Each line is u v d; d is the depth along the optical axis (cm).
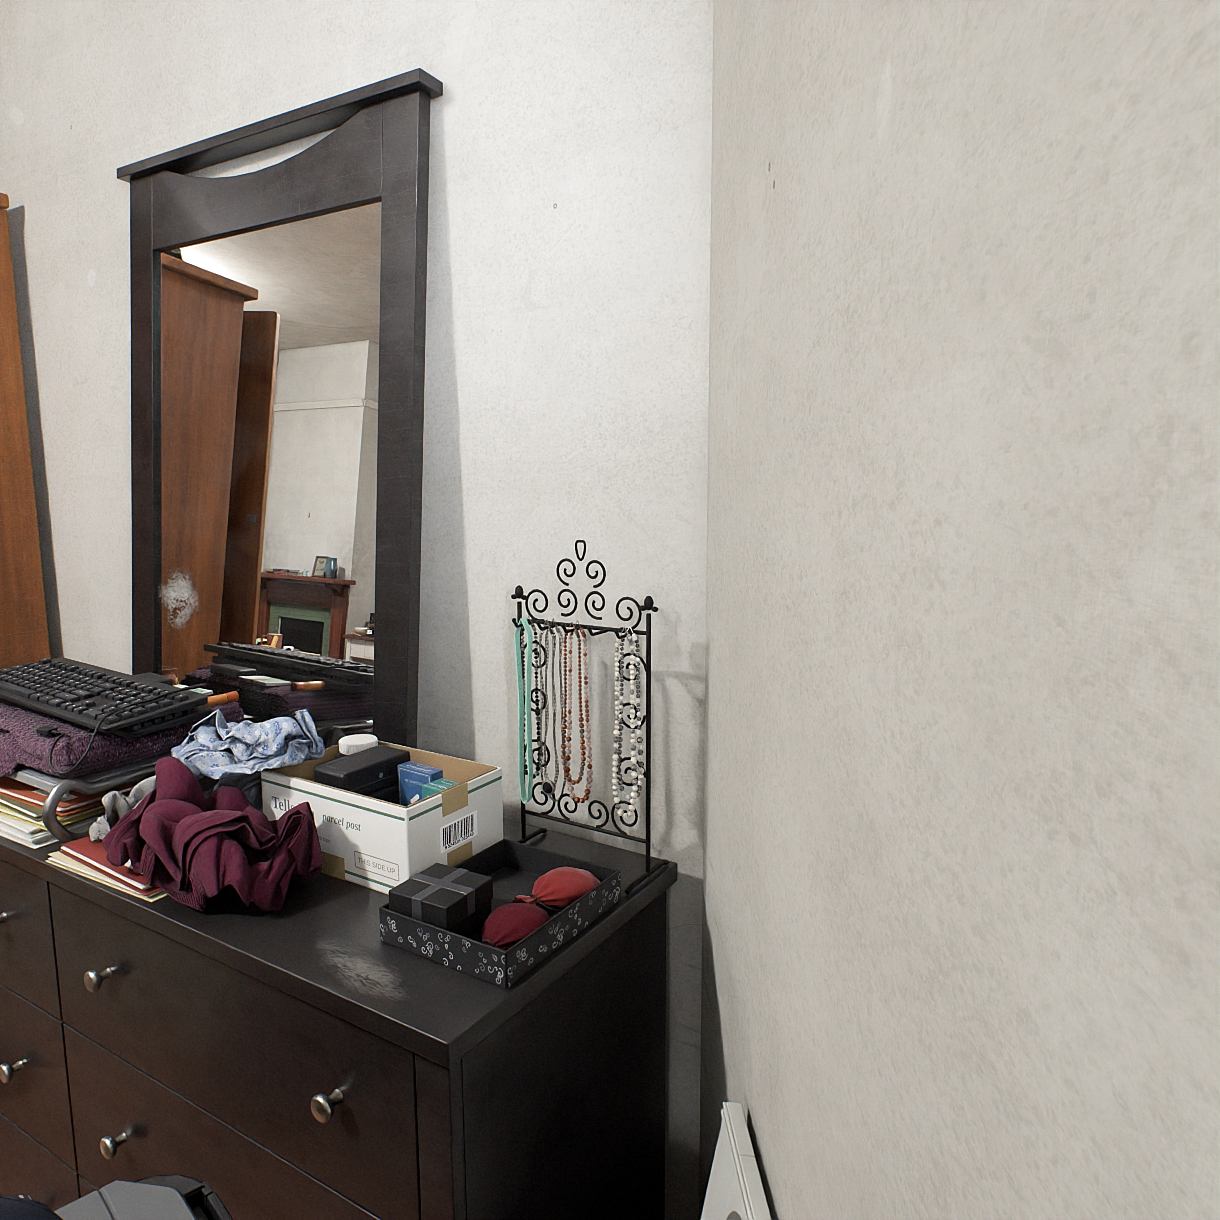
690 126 108.2
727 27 95.4
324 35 138.3
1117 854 27.4
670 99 109.2
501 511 131.4
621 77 112.3
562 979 99.7
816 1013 62.8
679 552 116.4
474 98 124.7
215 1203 76.3
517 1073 93.6
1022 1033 33.5
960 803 38.7
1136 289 26.3
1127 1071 27.0
